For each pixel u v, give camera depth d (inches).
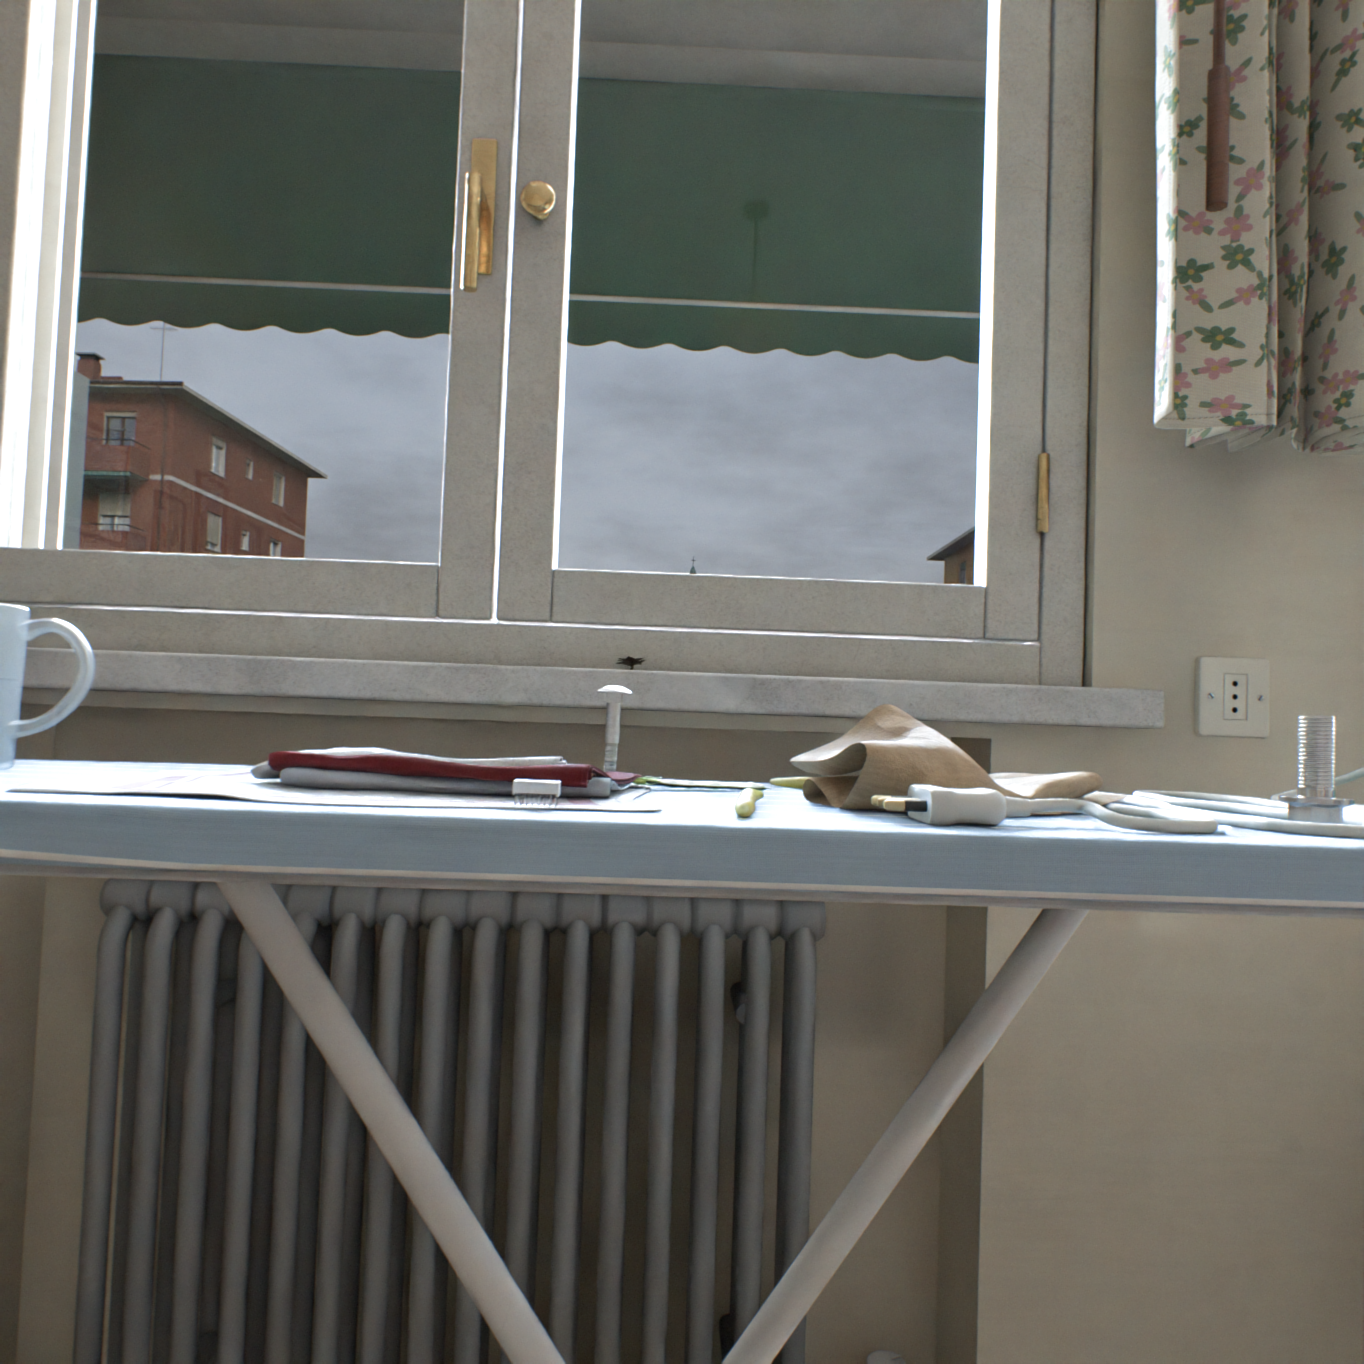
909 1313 43.75
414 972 41.72
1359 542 39.99
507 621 39.80
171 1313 40.85
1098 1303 38.53
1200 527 39.86
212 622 39.26
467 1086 39.07
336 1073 20.98
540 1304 43.40
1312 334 36.70
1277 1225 38.81
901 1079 44.16
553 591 39.68
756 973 39.36
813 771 21.66
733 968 44.18
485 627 39.50
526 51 40.49
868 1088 44.11
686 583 39.80
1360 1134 39.03
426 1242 38.66
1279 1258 38.76
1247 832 18.10
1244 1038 39.08
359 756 19.99
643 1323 38.98
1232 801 27.37
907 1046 44.22
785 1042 41.93
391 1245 41.06
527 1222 38.92
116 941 39.00
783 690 37.23
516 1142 38.89
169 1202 40.92
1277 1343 38.63
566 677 37.06
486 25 40.49
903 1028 44.25
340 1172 38.81
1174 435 39.99
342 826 15.65
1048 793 20.82
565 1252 38.75
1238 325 34.93
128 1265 38.44
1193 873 15.93
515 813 16.57
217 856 15.58
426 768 19.77
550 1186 43.61
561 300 40.12
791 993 39.81
